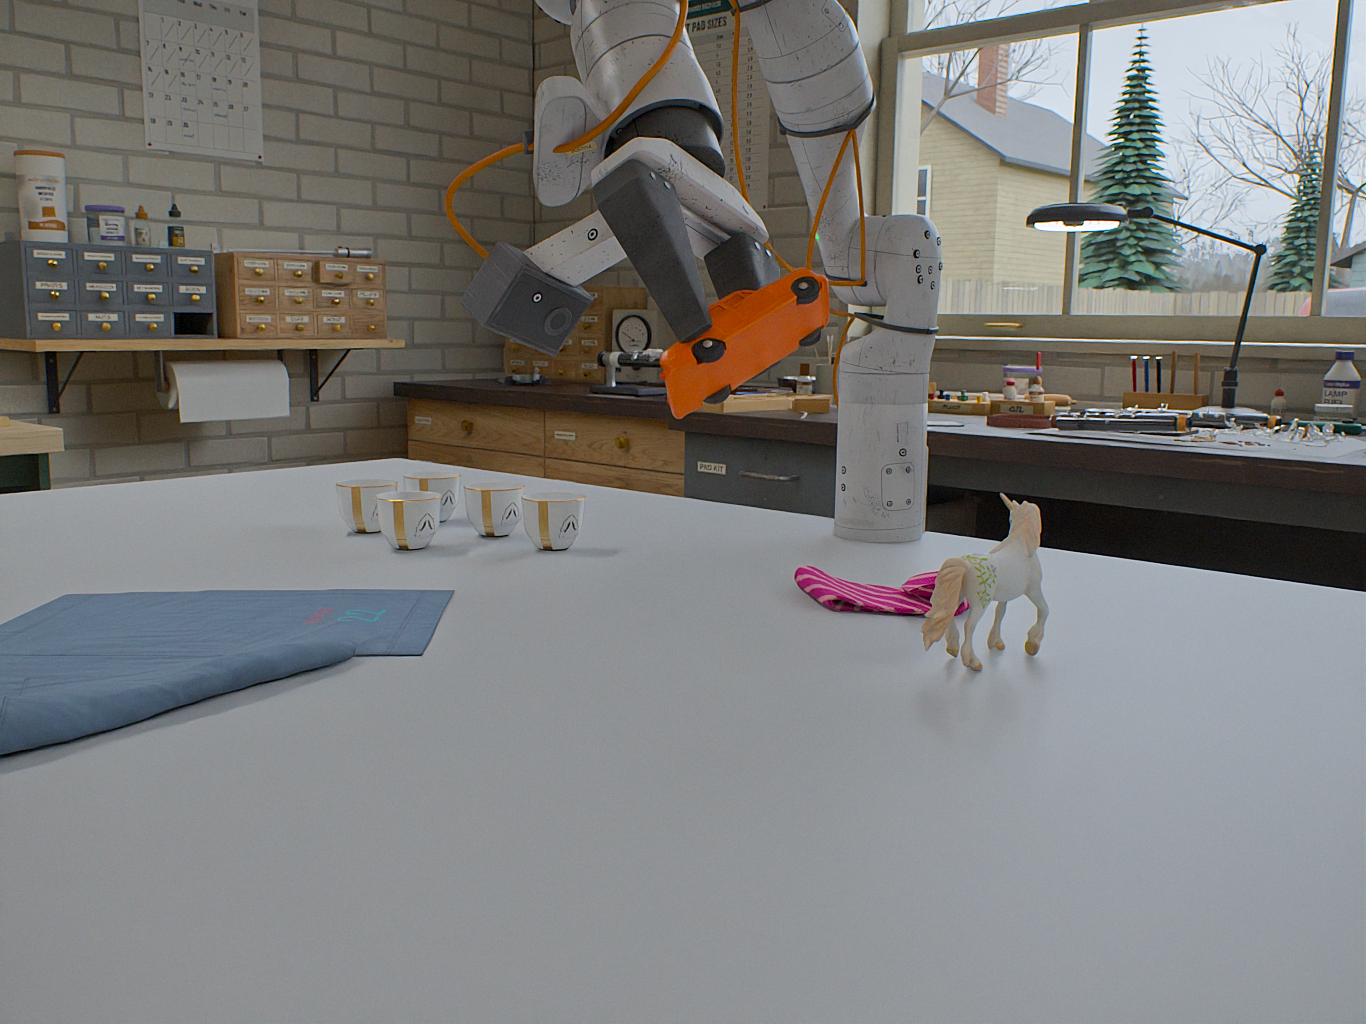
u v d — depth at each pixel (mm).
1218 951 438
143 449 2921
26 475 2109
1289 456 1699
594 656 811
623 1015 393
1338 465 1627
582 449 2925
